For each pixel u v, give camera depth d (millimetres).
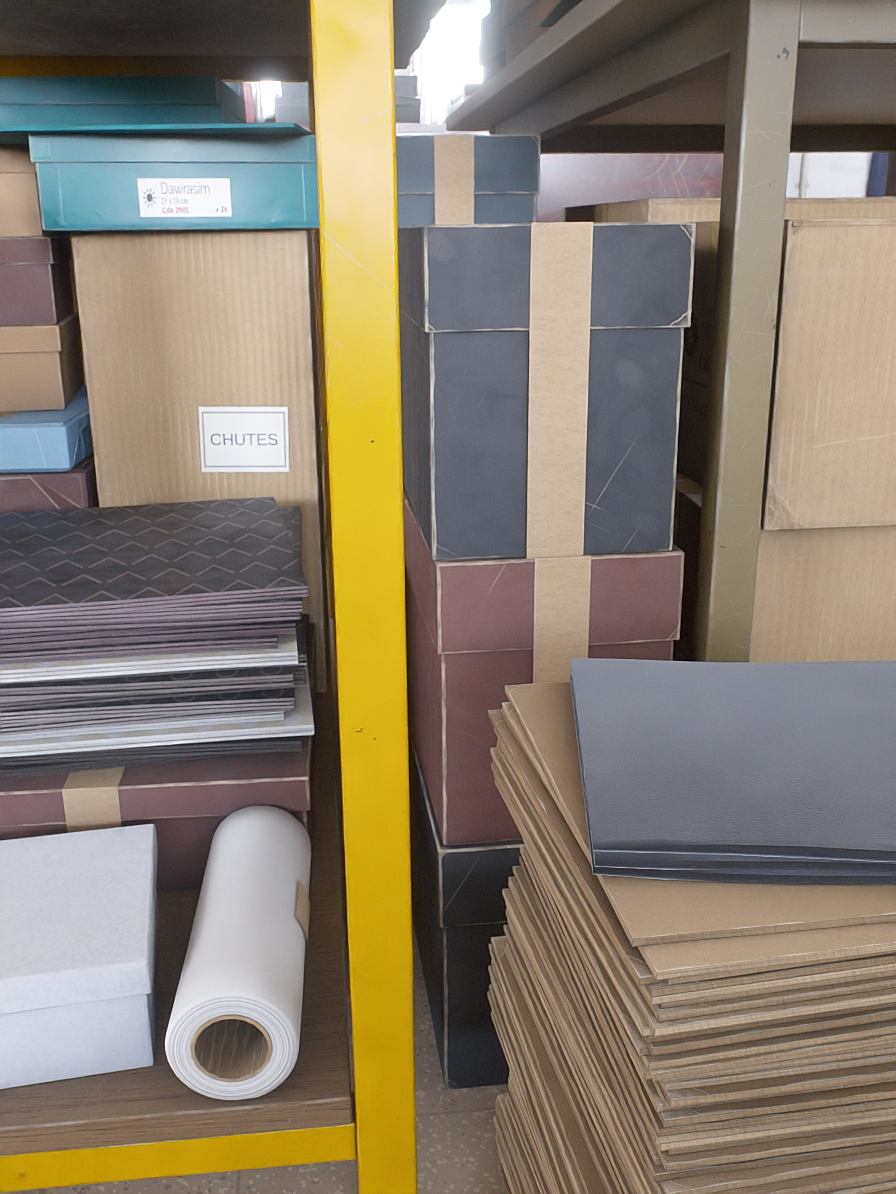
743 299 669
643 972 353
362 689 524
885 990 367
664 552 718
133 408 1022
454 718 734
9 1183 591
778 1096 383
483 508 697
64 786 753
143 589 755
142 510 972
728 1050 362
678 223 656
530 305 660
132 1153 593
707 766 436
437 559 704
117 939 615
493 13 1453
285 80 1584
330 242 463
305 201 968
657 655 741
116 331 1000
